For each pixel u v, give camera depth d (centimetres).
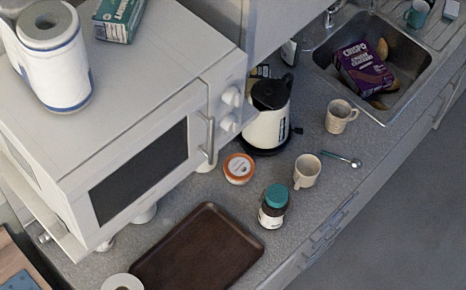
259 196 178.5
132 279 142.8
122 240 174.0
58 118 112.6
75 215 109.9
